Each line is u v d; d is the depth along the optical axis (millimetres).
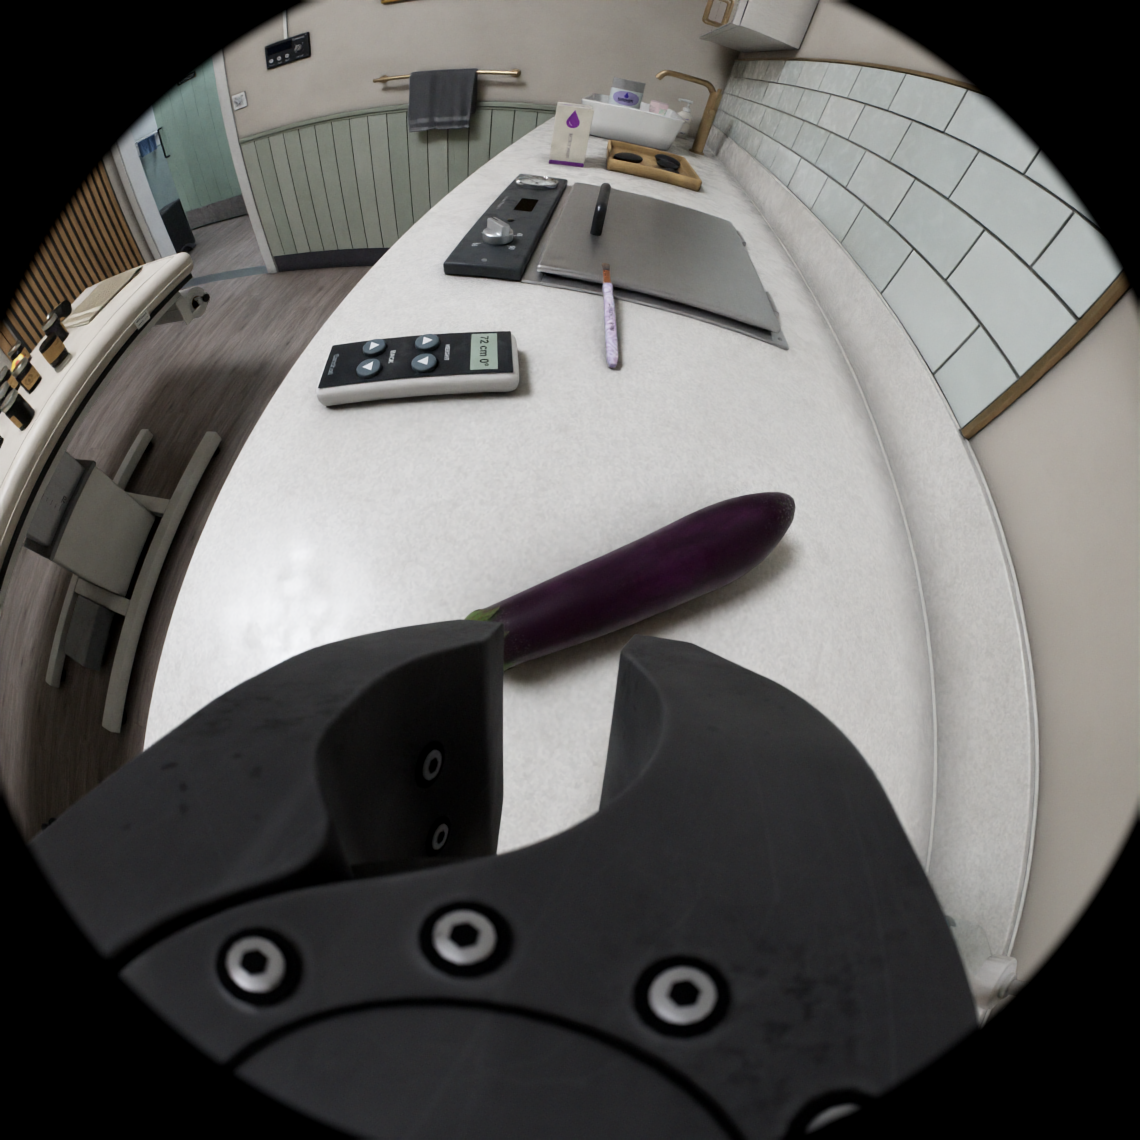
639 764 57
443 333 307
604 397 300
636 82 653
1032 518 180
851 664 245
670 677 57
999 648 190
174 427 1145
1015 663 173
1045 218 97
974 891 134
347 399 256
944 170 182
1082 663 123
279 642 196
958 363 242
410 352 265
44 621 716
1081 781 97
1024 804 129
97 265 822
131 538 855
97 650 724
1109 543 111
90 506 656
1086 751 101
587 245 377
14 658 594
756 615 248
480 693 73
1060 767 118
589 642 226
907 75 146
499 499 252
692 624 239
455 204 430
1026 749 144
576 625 189
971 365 227
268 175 1047
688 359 338
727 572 215
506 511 249
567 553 245
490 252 347
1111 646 101
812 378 368
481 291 339
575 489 263
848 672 242
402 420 266
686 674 59
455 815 68
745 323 379
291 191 1170
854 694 236
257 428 247
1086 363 113
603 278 344
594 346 324
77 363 408
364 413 264
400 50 648
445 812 65
